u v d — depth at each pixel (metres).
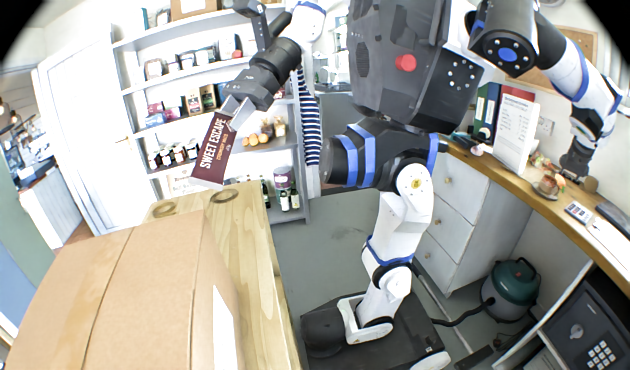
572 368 0.443
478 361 0.955
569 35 0.474
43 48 0.795
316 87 3.092
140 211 1.882
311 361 0.969
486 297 1.146
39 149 2.366
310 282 1.564
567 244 0.861
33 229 0.763
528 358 0.726
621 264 0.313
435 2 0.285
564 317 0.516
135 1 0.978
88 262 0.217
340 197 2.408
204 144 0.372
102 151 1.465
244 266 0.442
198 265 0.223
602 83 0.166
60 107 1.115
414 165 0.517
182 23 0.981
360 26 0.380
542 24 0.169
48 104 1.038
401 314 1.107
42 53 0.806
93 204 1.686
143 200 1.835
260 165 2.103
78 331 0.140
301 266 1.686
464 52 0.323
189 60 1.199
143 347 0.139
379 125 0.496
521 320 1.106
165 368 0.128
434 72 0.356
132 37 0.920
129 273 0.203
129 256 0.224
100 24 0.968
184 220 0.275
